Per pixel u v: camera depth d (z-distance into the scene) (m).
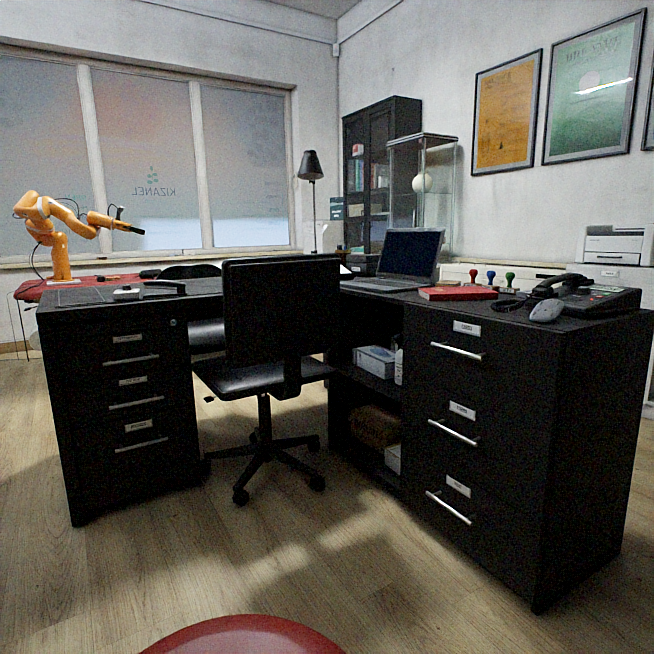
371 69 4.200
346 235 4.408
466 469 1.181
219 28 3.993
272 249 4.838
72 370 1.349
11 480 1.715
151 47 3.742
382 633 1.032
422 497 1.360
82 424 1.392
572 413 0.979
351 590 1.157
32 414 2.345
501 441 1.067
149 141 4.038
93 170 3.828
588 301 1.042
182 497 1.580
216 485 1.650
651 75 2.269
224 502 1.545
